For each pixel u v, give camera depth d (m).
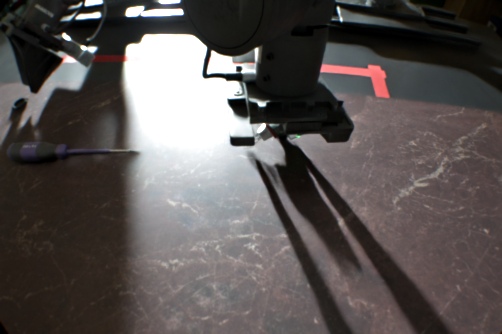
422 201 0.279
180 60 0.456
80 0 0.649
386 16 0.512
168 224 0.268
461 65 0.453
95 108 0.380
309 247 0.252
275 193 0.289
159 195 0.289
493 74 0.442
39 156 0.305
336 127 0.211
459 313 0.208
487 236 0.251
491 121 0.357
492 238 0.249
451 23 0.526
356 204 0.279
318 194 0.287
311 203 0.281
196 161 0.317
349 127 0.212
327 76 0.422
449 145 0.328
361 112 0.366
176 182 0.299
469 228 0.258
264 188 0.293
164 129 0.350
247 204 0.281
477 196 0.281
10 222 0.267
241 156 0.321
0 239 0.253
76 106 0.385
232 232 0.262
